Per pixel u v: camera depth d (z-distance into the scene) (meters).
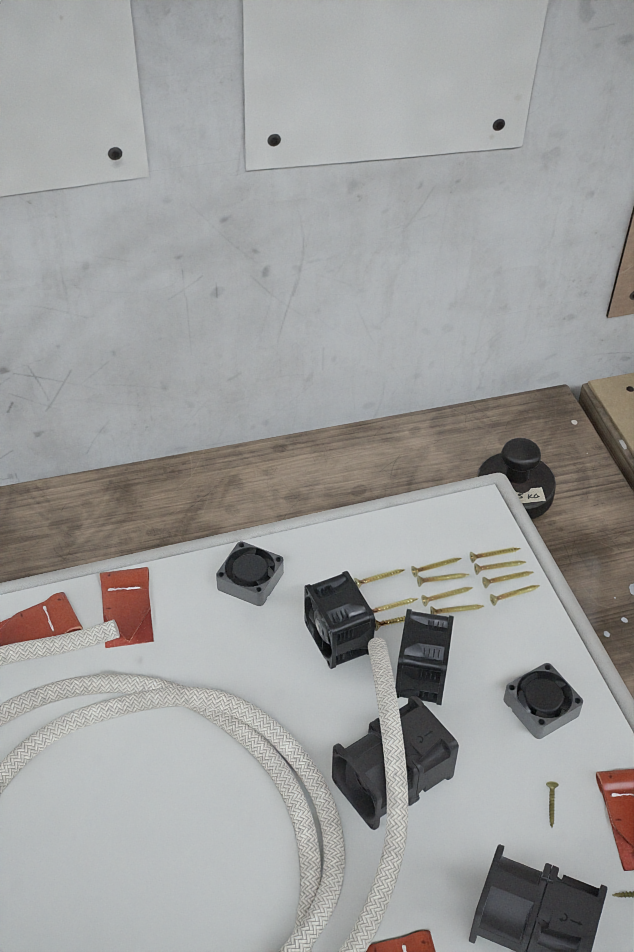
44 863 0.635
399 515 0.806
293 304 0.900
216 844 0.643
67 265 0.823
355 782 0.657
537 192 0.884
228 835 0.646
